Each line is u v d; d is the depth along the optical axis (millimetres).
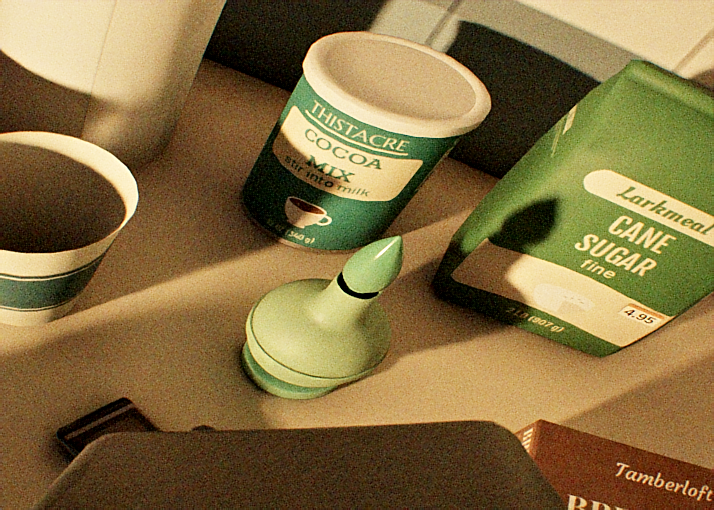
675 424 443
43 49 337
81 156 321
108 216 331
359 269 299
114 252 389
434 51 401
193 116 485
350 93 345
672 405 453
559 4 438
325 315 326
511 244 394
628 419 432
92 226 344
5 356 326
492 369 424
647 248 374
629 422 431
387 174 382
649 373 466
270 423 353
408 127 348
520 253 398
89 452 52
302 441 54
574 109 379
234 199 446
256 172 424
